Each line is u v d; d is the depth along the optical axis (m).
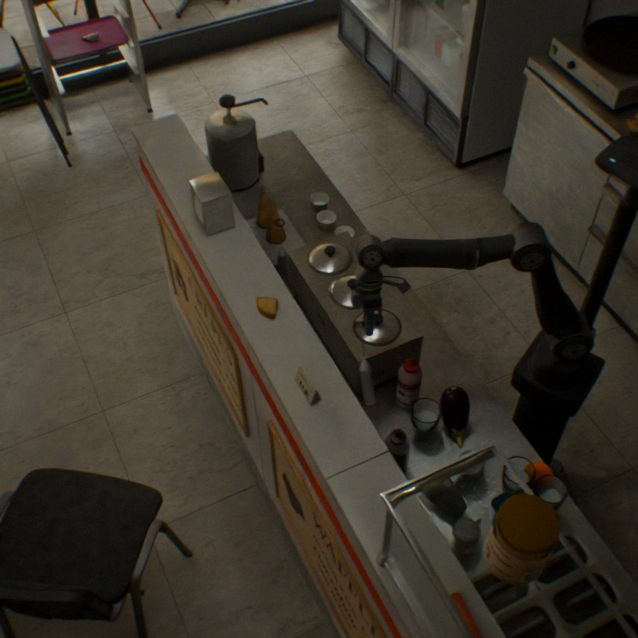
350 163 4.427
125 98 4.815
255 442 2.792
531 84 3.558
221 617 2.854
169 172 2.679
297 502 2.431
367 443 2.018
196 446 3.296
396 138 4.565
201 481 3.195
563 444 3.297
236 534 3.053
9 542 2.524
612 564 2.039
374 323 2.285
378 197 4.251
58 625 2.838
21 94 4.087
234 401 2.876
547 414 2.555
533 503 1.417
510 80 4.037
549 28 3.907
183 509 3.119
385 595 1.842
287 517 2.664
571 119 3.394
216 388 3.205
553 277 2.114
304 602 2.887
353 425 2.051
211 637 2.810
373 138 4.566
